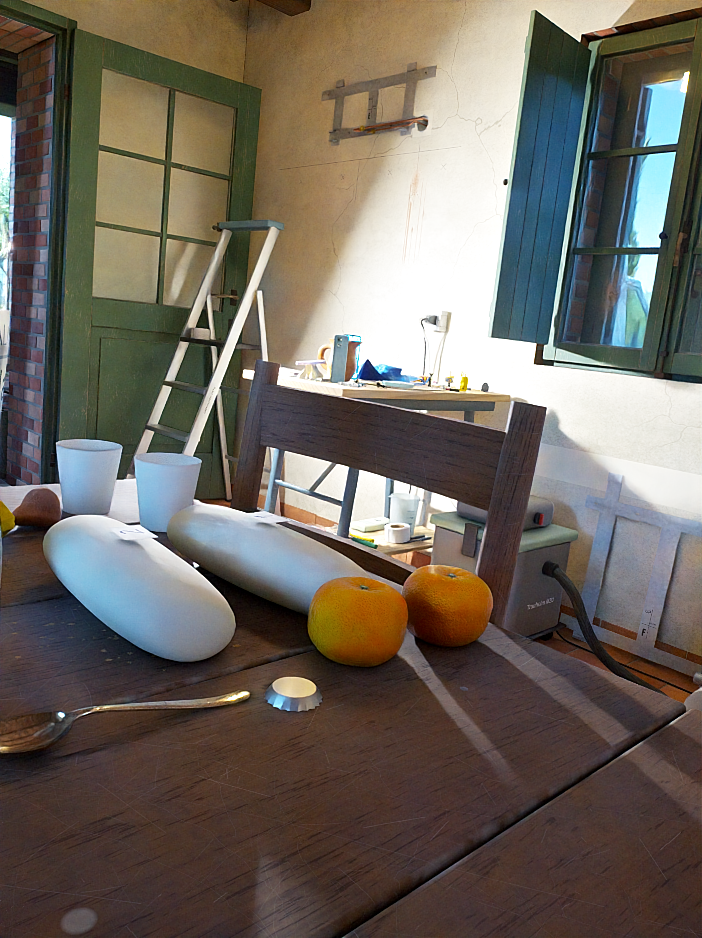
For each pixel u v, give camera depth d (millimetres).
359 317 3428
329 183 3531
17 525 659
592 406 2626
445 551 2501
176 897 262
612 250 2574
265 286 3912
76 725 362
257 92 3763
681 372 2415
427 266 3128
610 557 2603
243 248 3887
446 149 3030
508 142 2822
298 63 3649
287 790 329
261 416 795
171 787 323
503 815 328
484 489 595
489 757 373
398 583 657
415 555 3237
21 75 3592
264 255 3457
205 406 3398
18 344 3768
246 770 341
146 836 291
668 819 338
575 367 2730
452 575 515
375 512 3409
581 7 2589
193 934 247
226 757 349
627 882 294
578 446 2671
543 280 2624
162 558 468
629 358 2537
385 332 3317
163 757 344
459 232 3003
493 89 2859
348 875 282
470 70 2931
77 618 486
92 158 3353
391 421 681
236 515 579
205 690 410
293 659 460
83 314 3464
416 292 3178
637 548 2532
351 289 3457
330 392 2257
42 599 514
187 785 325
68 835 287
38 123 3477
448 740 385
